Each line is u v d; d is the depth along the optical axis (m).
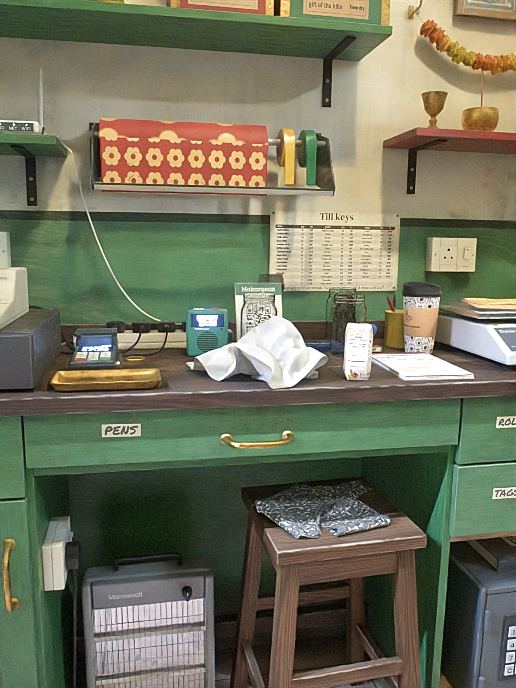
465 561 1.351
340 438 1.083
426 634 1.256
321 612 1.545
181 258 1.447
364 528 1.141
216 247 1.459
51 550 1.072
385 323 1.442
